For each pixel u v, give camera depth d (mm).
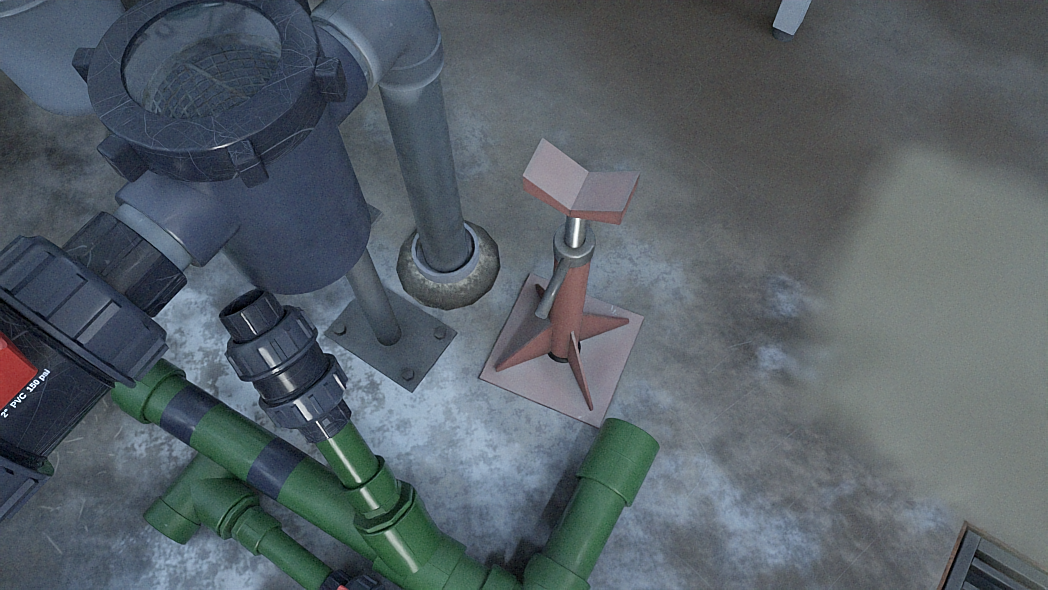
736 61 1190
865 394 947
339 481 766
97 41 1081
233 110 456
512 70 1190
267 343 653
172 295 521
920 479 900
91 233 484
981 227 1050
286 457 819
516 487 904
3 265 455
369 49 572
